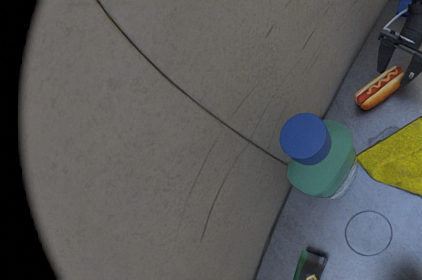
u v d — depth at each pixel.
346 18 0.394
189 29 0.097
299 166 0.177
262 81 0.212
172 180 0.109
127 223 0.057
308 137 0.149
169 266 0.091
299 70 0.290
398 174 0.359
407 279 0.280
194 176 0.136
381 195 0.362
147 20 0.061
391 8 0.671
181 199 0.120
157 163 0.093
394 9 0.668
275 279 0.268
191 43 0.104
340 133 0.207
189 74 0.112
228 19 0.131
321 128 0.153
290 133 0.150
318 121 0.156
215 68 0.137
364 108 0.425
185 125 0.119
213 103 0.147
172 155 0.108
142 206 0.075
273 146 0.279
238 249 0.222
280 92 0.258
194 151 0.133
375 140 0.417
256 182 0.252
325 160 0.184
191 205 0.133
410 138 0.405
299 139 0.148
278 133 0.285
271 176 0.294
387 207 0.350
